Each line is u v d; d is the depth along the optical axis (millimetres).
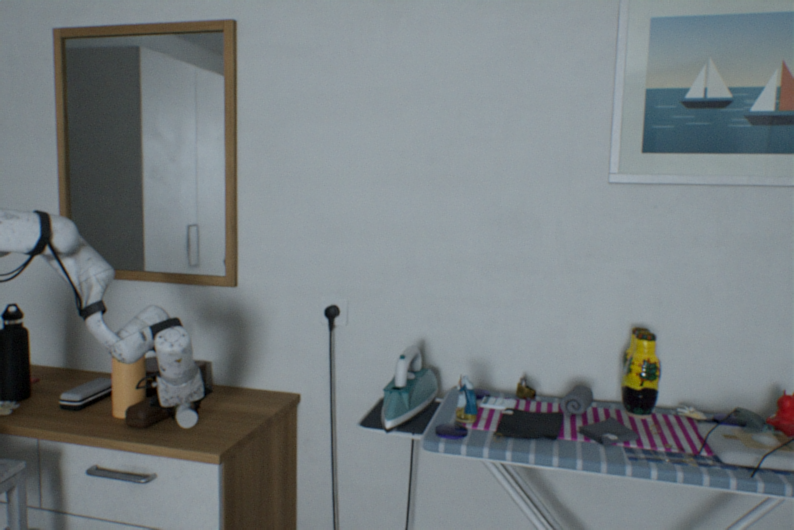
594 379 1595
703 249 1500
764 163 1442
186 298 1868
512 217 1605
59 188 1915
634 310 1553
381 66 1650
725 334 1507
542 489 1657
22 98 1941
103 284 1309
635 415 1431
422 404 1480
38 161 1950
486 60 1582
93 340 1966
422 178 1653
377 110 1665
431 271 1672
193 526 1426
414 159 1653
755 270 1477
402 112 1649
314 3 1678
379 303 1718
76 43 1860
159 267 1866
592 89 1526
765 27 1414
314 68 1697
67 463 1497
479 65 1587
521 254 1609
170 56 1787
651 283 1537
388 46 1640
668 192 1507
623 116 1507
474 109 1601
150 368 1754
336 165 1709
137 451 1424
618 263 1552
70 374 1932
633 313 1555
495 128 1593
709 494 1553
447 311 1672
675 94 1474
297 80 1712
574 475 1632
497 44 1571
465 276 1651
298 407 1811
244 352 1837
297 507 1845
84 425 1522
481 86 1591
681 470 1166
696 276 1510
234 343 1842
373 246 1706
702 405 1536
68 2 1866
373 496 1781
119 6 1825
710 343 1517
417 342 1702
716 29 1439
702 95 1460
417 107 1637
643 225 1528
